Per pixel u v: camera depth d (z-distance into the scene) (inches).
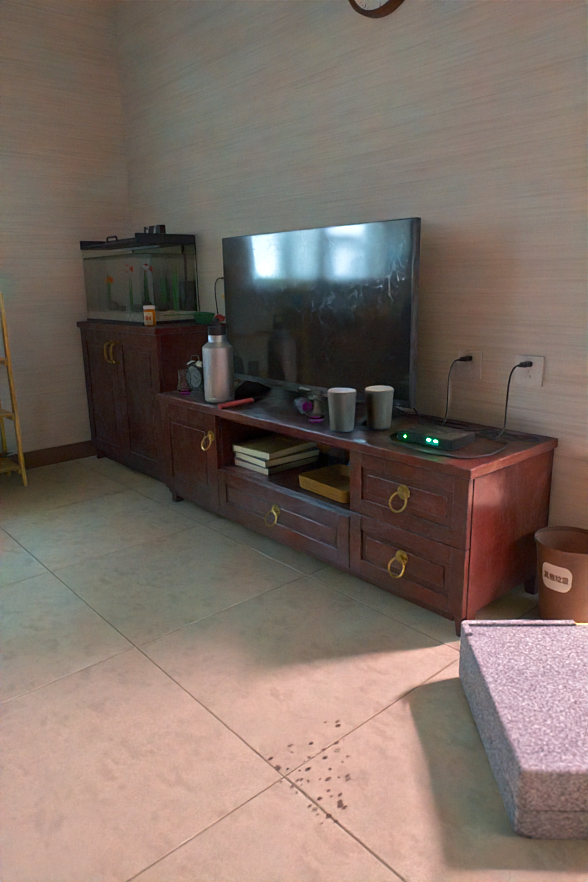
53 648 65.03
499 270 72.24
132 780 47.50
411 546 67.15
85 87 123.27
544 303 68.90
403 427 76.21
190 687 58.38
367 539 72.23
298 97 91.11
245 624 68.94
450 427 75.74
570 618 65.40
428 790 46.03
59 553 88.01
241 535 93.04
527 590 74.32
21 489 115.93
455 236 75.77
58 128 121.34
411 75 76.33
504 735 43.91
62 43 119.06
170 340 107.08
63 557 86.70
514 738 43.19
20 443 115.42
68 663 62.40
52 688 58.55
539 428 71.98
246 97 99.58
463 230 74.81
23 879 39.60
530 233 68.68
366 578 74.84
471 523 61.69
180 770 48.41
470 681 53.89
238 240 95.32
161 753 50.20
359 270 78.18
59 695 57.53
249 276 94.86
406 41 75.99
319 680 59.04
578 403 68.02
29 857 41.14
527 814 41.09
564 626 56.85
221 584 78.14
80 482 119.35
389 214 82.59
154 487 115.59
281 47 91.88
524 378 71.91
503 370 74.13
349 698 56.40
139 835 42.71
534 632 56.01
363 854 40.96
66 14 118.60
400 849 41.27
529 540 70.37
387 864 40.24
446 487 62.25
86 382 130.59
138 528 96.46
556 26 62.73
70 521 99.82
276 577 79.70
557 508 72.05
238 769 48.41
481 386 76.76
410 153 78.46
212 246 113.58
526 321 70.86
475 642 54.70
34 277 123.33
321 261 82.87
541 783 40.44
